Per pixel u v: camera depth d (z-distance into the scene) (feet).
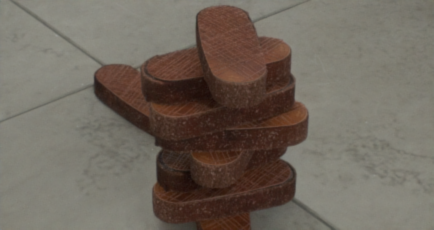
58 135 3.136
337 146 3.099
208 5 3.847
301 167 3.010
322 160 3.039
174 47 3.586
